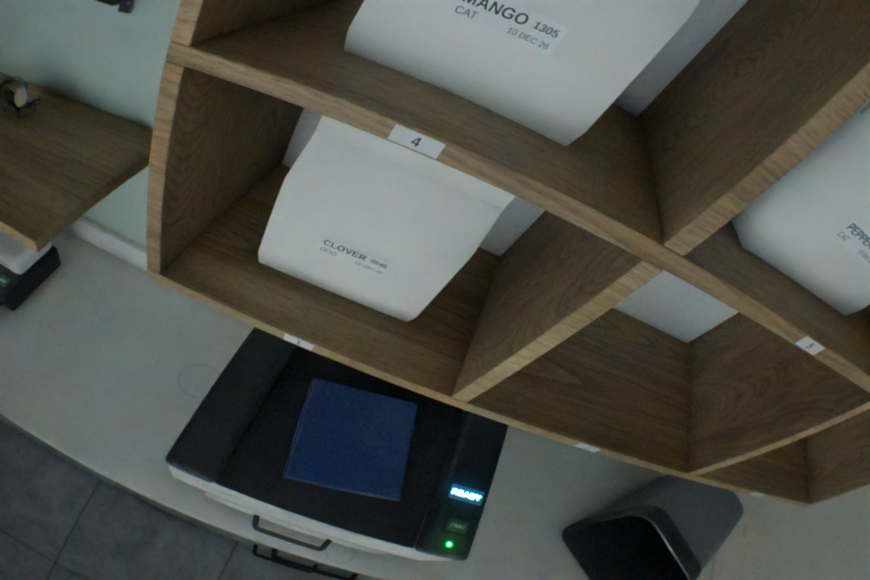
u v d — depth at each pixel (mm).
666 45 398
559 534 879
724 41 343
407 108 281
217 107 347
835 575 602
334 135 405
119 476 642
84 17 481
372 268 482
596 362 616
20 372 663
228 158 445
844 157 268
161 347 833
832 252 329
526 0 253
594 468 1026
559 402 549
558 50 275
